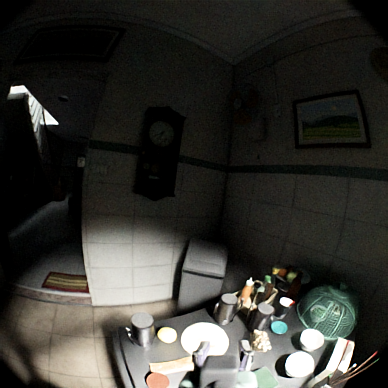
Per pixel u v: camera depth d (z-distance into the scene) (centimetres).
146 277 127.3
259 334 34.8
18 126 187.1
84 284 126.6
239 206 139.5
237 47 118.7
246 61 130.0
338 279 51.1
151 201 123.0
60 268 135.5
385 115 24.3
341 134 57.2
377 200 37.3
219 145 150.3
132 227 117.3
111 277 110.8
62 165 681.4
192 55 121.6
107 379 32.9
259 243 114.0
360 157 47.7
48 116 360.9
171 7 67.8
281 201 100.6
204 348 11.1
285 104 95.4
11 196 159.1
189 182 138.1
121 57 90.0
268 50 99.0
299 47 67.3
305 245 78.6
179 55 115.0
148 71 104.8
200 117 135.9
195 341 36.4
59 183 472.8
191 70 124.1
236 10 63.7
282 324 40.6
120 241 113.2
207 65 131.9
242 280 122.5
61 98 222.4
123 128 104.7
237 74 145.6
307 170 82.7
